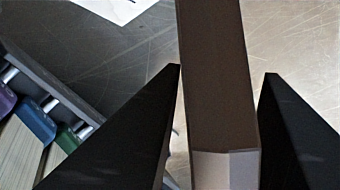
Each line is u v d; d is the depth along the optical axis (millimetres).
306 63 578
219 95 67
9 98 408
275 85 103
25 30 482
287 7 515
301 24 535
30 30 483
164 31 511
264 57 560
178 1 77
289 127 94
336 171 88
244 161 66
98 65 528
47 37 492
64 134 467
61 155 453
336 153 91
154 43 520
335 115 656
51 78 450
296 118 96
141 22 498
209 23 72
